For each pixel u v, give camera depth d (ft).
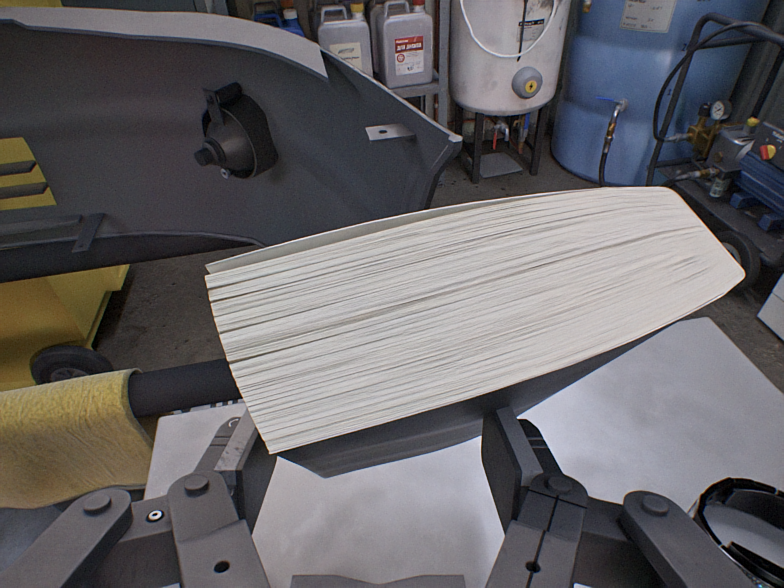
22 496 2.070
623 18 5.821
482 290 0.348
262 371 0.318
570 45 6.801
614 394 1.178
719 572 0.293
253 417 0.307
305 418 0.309
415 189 1.267
